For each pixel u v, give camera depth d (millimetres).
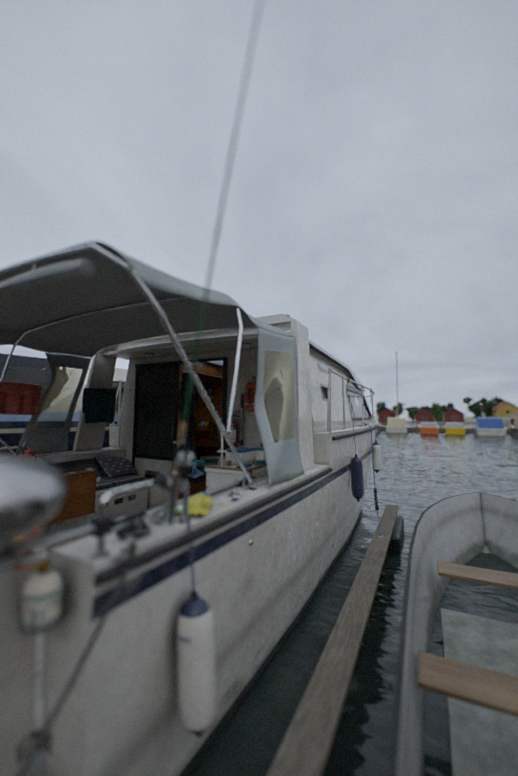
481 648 2302
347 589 3210
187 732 1418
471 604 2925
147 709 1198
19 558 865
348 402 5089
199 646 1246
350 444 3961
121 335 3511
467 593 3115
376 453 5684
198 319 2870
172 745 1331
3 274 1821
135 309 2719
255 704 1881
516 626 2543
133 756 1143
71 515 2958
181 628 1262
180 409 4248
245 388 3603
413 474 9830
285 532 2275
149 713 1207
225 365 3770
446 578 3316
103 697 1027
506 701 1459
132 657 1129
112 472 3899
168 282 1607
